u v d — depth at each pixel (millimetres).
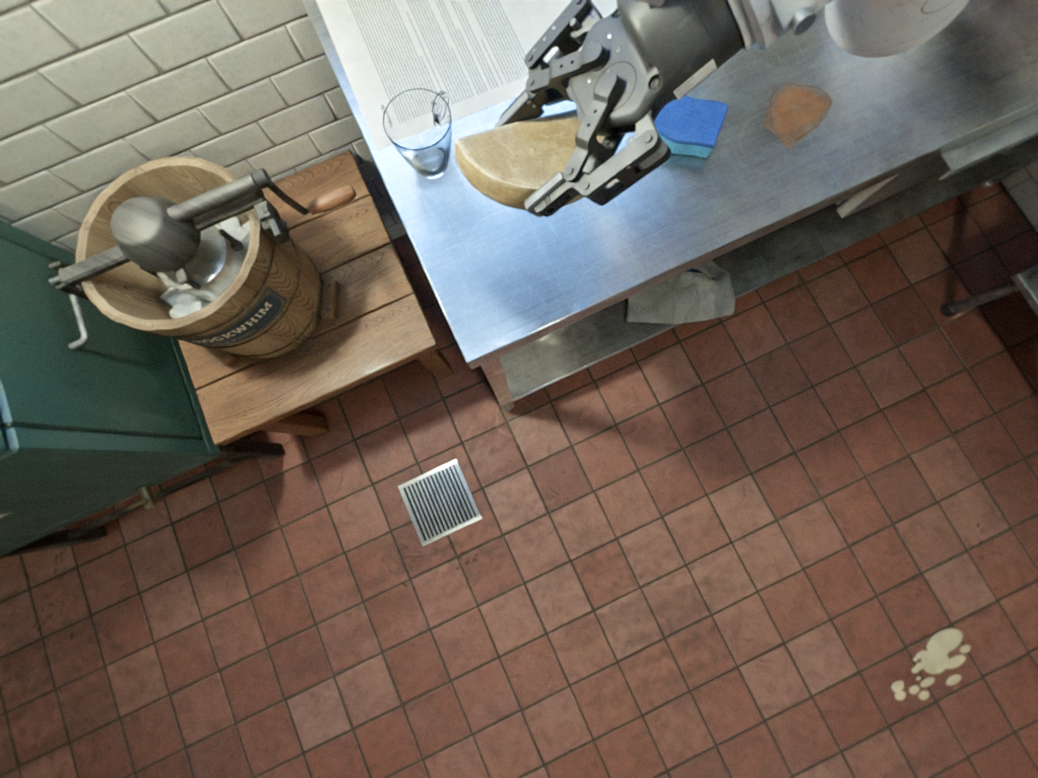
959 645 1325
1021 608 1337
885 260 1522
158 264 727
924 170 730
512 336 579
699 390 1465
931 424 1430
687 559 1381
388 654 1358
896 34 342
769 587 1364
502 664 1347
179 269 755
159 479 1079
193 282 774
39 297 824
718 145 616
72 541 1322
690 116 594
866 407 1444
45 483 821
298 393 1023
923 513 1387
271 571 1405
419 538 1406
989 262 1512
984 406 1435
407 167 621
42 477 793
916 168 693
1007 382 1446
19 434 687
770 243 1330
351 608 1383
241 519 1432
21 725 1350
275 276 824
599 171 308
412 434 1464
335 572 1399
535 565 1389
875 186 717
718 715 1309
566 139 362
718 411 1454
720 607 1357
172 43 770
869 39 354
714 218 598
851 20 341
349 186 835
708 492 1412
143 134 886
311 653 1363
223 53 817
